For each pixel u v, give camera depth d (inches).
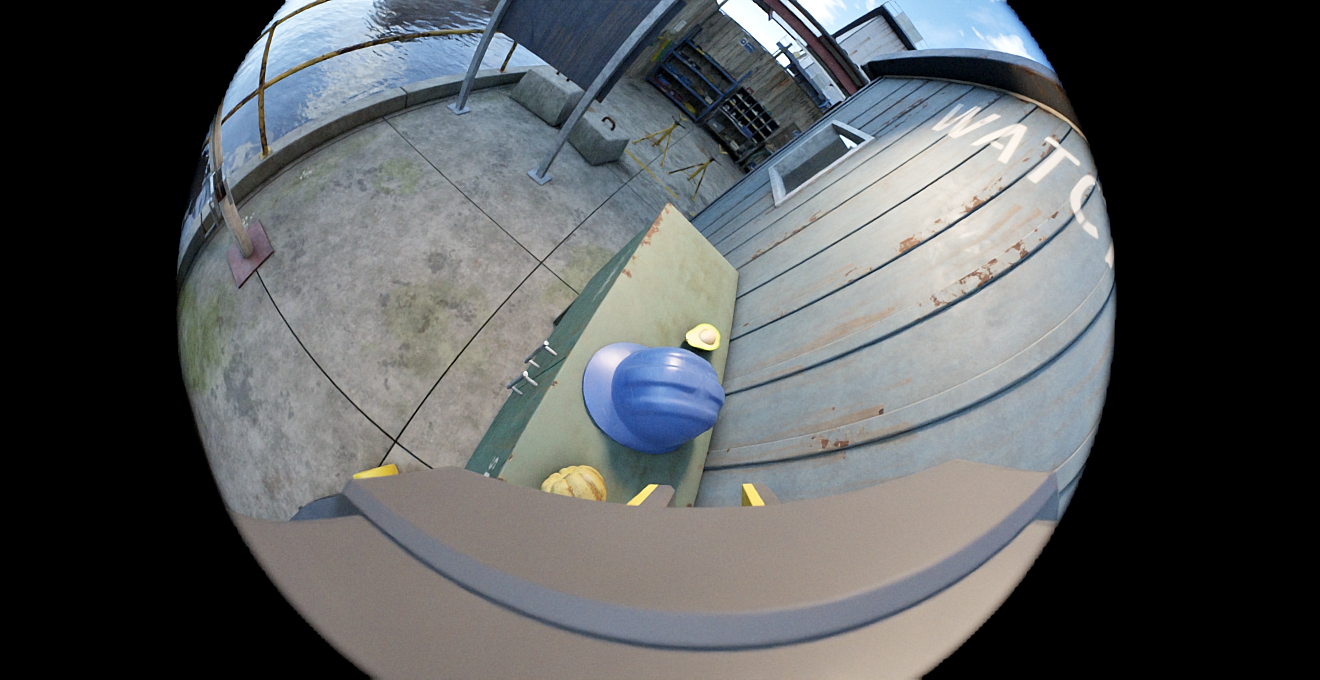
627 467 18.53
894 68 37.19
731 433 23.74
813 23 96.60
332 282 34.41
